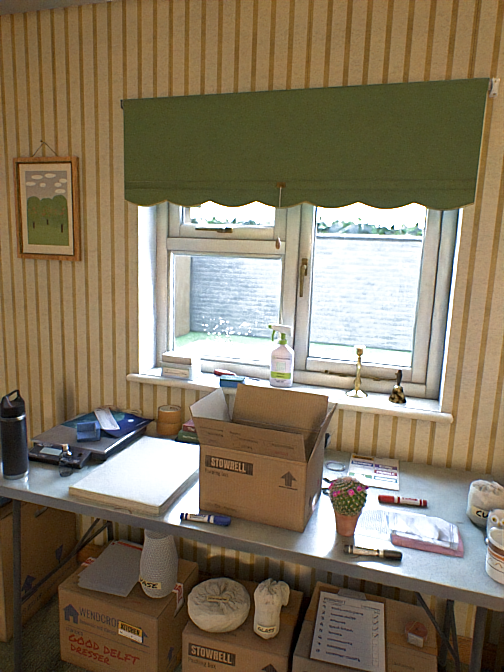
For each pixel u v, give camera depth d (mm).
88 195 1988
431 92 1504
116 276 2008
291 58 1665
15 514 1558
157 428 1900
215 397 1478
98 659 1687
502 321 1596
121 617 1622
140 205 1861
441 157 1525
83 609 1674
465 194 1520
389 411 1711
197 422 1269
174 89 1808
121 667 1656
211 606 1610
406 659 1410
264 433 1209
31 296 2155
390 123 1553
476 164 1498
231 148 1722
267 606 1524
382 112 1555
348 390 1916
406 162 1557
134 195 1864
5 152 2076
